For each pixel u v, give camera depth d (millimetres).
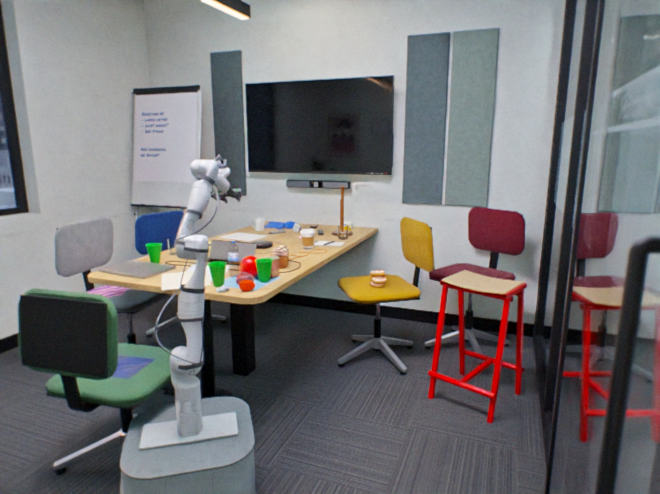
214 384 2513
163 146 3876
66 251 2570
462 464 2033
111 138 3847
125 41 3907
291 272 2362
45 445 2162
